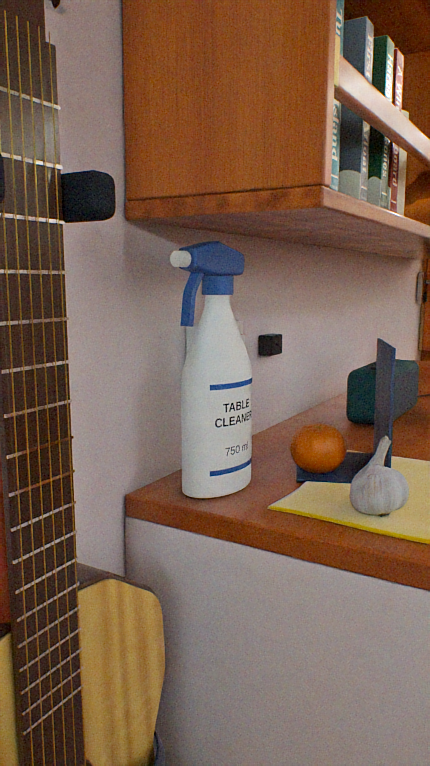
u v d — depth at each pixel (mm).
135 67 576
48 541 389
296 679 565
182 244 701
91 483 599
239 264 635
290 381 1005
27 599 378
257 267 868
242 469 649
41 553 385
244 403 639
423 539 523
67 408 391
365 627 523
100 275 586
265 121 518
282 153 514
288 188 515
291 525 561
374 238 863
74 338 562
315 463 679
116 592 464
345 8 860
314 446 678
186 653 629
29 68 347
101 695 458
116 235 601
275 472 717
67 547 405
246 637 588
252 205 533
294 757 579
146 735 515
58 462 391
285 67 503
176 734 652
